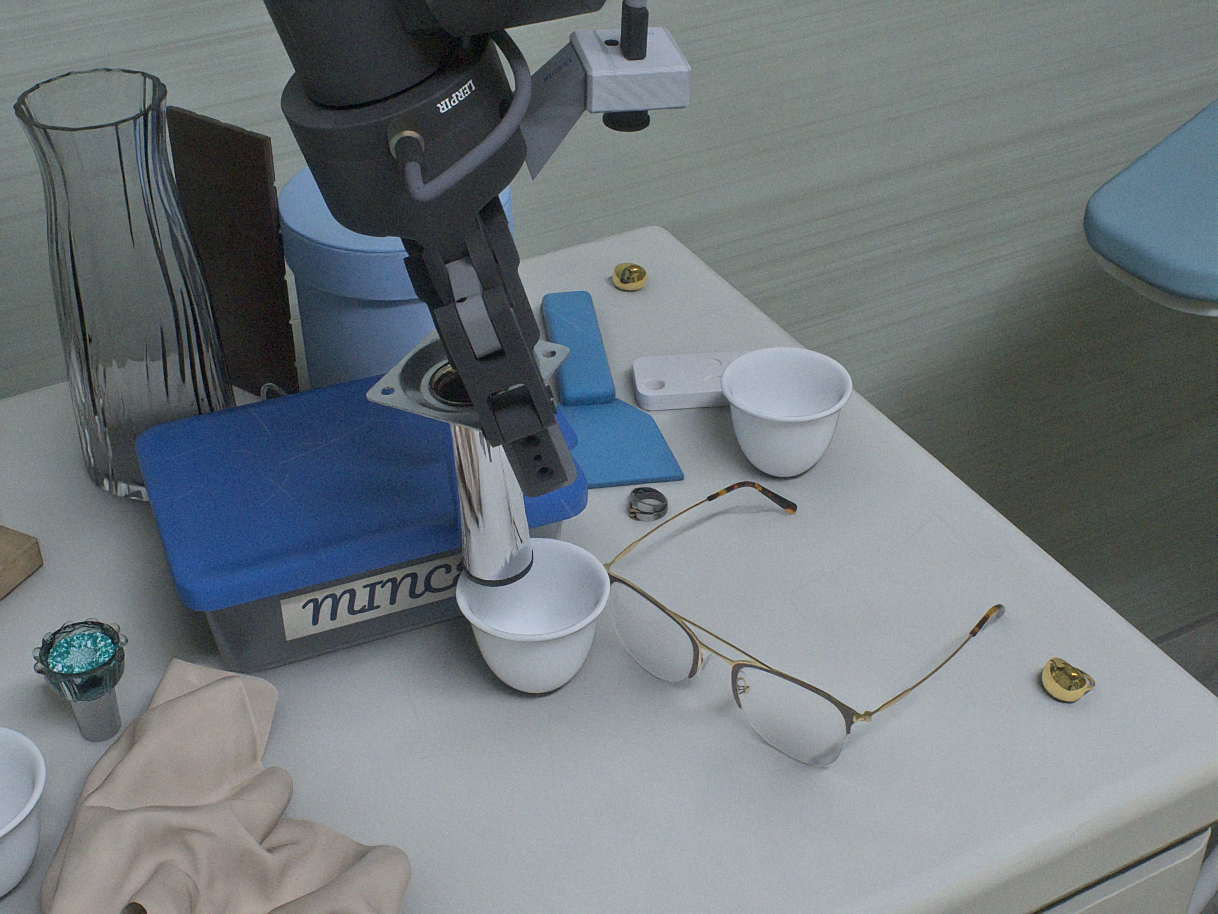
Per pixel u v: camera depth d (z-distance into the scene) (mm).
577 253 1047
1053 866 670
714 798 679
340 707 725
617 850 658
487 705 724
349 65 531
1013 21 1284
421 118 536
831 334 1368
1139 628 1839
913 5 1229
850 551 806
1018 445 1564
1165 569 1801
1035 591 780
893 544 810
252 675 742
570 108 570
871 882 643
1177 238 972
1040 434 1571
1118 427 1625
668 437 885
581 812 674
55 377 1055
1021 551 804
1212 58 1413
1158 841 703
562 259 1042
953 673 736
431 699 728
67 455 879
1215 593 1878
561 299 977
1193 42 1391
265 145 822
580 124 1144
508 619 745
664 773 691
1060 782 684
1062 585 783
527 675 706
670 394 899
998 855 656
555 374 936
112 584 794
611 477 850
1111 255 995
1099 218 1000
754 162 1234
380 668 744
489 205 610
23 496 851
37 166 979
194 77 996
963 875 650
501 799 680
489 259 571
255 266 869
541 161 582
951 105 1299
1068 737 704
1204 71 1417
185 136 853
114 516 836
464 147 548
